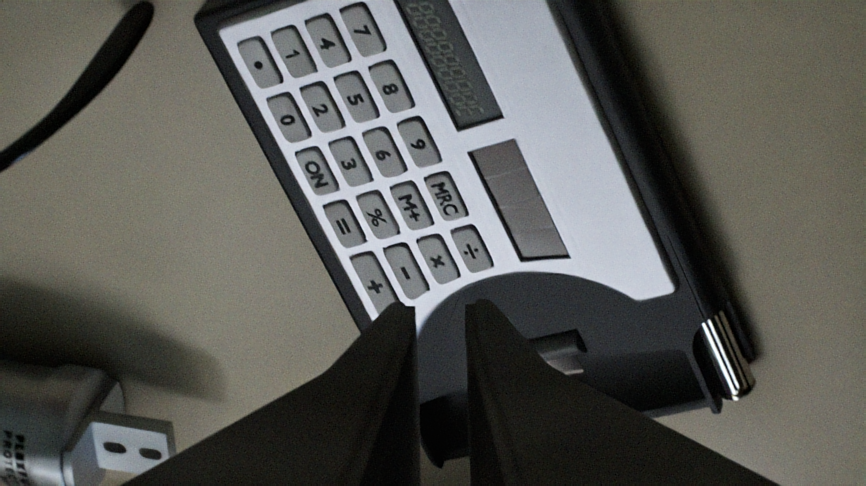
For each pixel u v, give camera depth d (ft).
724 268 1.141
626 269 1.118
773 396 1.184
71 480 1.256
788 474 1.214
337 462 0.460
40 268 1.284
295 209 1.163
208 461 0.464
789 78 1.061
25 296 1.302
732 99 1.078
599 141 1.075
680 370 1.181
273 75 1.104
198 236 1.233
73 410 1.258
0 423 1.261
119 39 1.130
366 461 0.465
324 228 1.159
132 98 1.186
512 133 1.087
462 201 1.121
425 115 1.096
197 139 1.191
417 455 0.605
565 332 1.162
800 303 1.141
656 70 1.080
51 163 1.232
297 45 1.088
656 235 1.102
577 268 1.126
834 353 1.154
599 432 0.476
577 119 1.071
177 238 1.239
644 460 0.452
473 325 0.602
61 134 1.217
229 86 1.126
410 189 1.123
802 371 1.168
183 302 1.267
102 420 1.275
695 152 1.103
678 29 1.062
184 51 1.157
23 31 1.180
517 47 1.055
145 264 1.258
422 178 1.120
